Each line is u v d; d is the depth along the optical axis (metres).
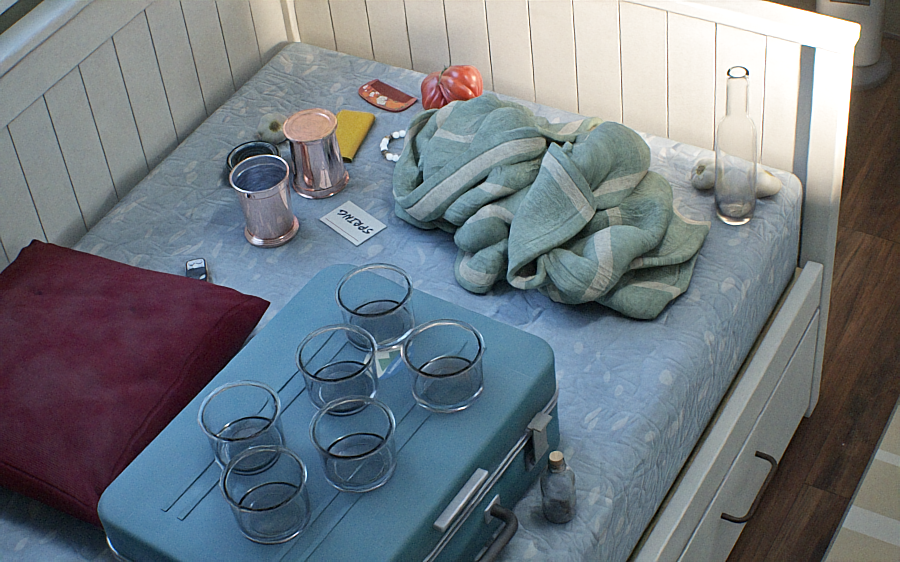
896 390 2.471
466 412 1.617
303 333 1.733
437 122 2.123
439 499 1.534
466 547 1.628
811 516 2.298
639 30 2.131
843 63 1.961
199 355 1.830
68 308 1.860
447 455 1.575
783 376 2.176
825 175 2.102
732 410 2.017
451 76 2.207
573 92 2.279
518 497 1.708
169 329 1.834
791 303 2.156
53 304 1.866
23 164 2.038
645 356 1.865
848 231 2.776
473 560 1.660
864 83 3.083
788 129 2.102
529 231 1.895
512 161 1.977
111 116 2.176
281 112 2.327
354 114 2.279
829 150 2.069
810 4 3.312
